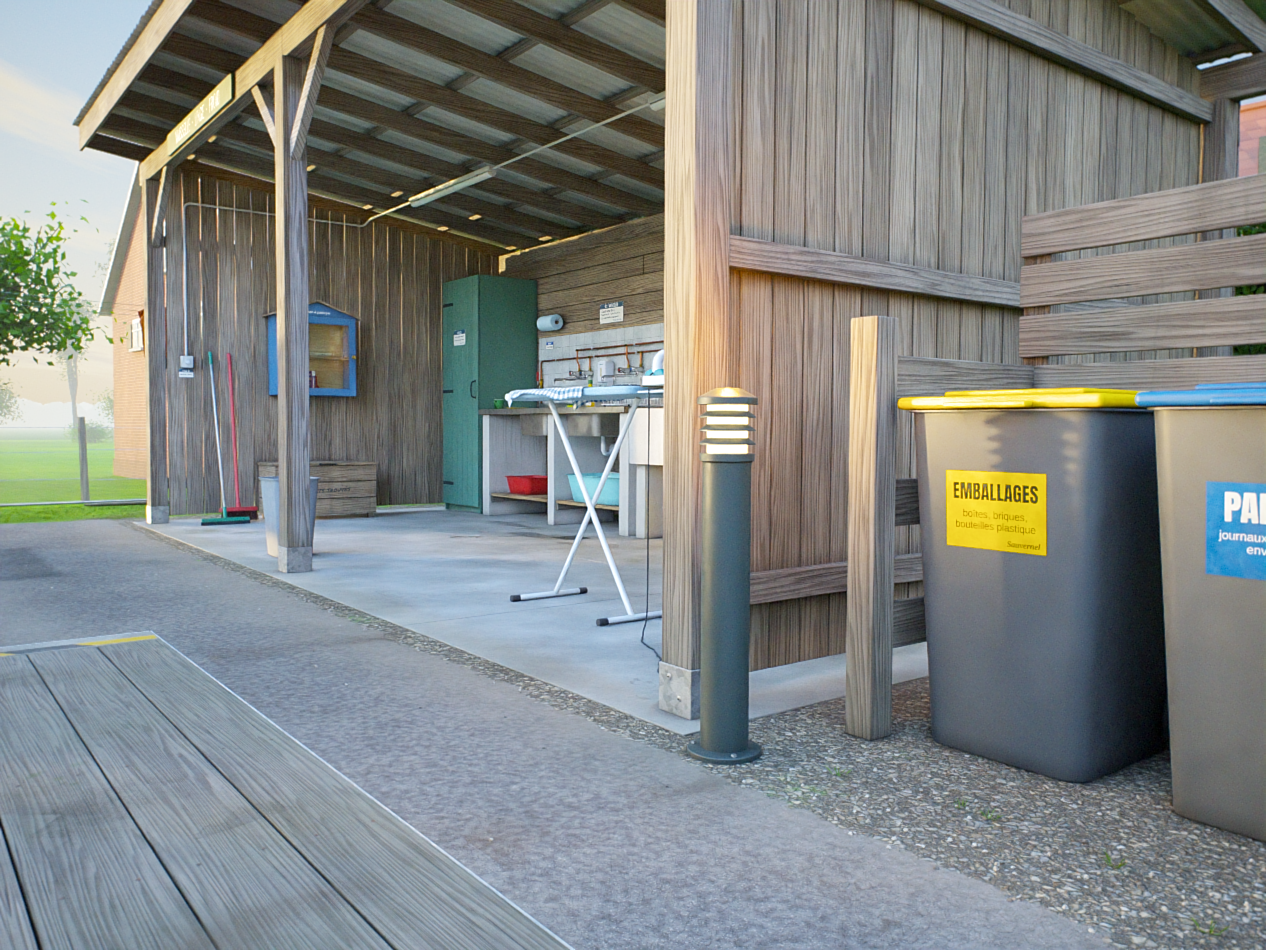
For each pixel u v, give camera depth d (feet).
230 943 4.616
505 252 30.471
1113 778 6.857
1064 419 6.573
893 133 9.907
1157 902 5.058
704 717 7.267
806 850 5.658
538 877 5.300
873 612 7.598
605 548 12.617
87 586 14.751
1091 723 6.710
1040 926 4.807
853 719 7.765
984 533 7.110
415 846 5.688
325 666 9.925
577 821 6.056
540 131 19.929
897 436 10.134
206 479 24.800
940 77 10.334
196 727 7.906
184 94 19.431
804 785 6.679
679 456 8.157
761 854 5.602
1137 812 6.249
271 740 7.590
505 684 9.270
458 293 27.701
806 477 9.330
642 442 21.012
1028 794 6.547
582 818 6.103
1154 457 6.908
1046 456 6.694
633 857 5.553
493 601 13.583
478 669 9.837
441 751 7.347
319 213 26.270
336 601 13.590
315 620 12.269
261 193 25.343
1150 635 7.117
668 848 5.675
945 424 7.308
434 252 28.329
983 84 10.801
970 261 10.783
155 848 5.653
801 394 9.245
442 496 28.787
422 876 5.310
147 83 19.066
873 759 7.223
